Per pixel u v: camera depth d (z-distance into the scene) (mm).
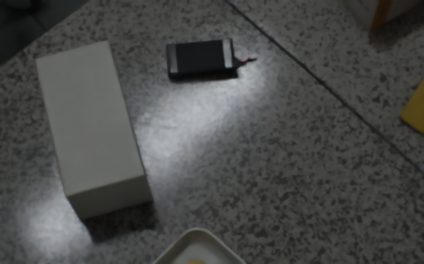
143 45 638
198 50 621
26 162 591
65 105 547
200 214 570
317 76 623
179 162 589
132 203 567
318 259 553
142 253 557
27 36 1686
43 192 579
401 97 613
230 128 602
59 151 531
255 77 623
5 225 567
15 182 583
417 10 652
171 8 655
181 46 623
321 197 575
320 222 566
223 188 579
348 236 561
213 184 581
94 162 527
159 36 642
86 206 544
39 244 560
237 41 639
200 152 593
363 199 574
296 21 648
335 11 652
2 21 1706
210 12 653
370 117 605
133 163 526
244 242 560
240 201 574
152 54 634
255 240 560
